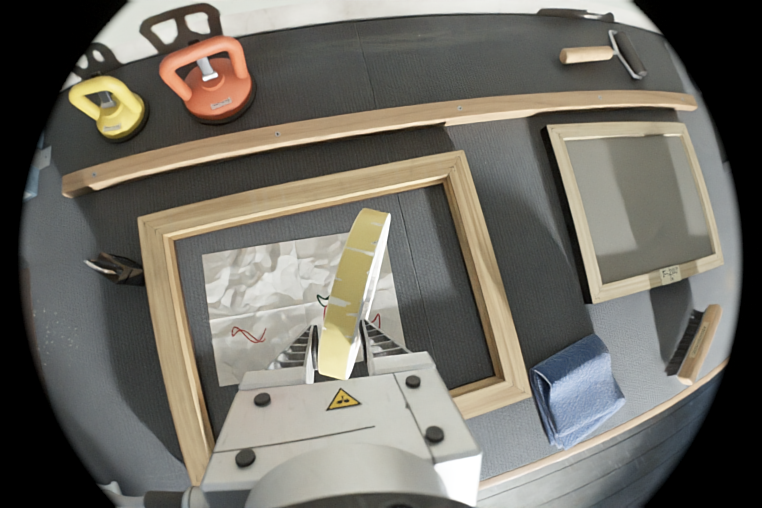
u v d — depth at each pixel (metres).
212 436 0.378
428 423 0.099
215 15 0.396
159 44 0.429
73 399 0.366
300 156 0.446
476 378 0.430
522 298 0.453
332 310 0.168
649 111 0.532
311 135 0.429
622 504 1.314
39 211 0.393
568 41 0.531
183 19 0.384
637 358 0.461
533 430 0.429
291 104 0.456
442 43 0.498
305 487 0.066
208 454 0.364
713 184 0.532
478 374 0.431
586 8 0.521
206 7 0.378
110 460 0.361
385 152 0.460
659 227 0.483
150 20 0.364
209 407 0.389
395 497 0.054
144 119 0.422
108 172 0.393
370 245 0.177
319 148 0.451
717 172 0.539
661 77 0.553
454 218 0.451
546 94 0.481
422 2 0.476
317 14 0.460
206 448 0.364
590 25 0.547
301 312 0.418
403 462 0.076
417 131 0.470
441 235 0.452
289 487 0.068
